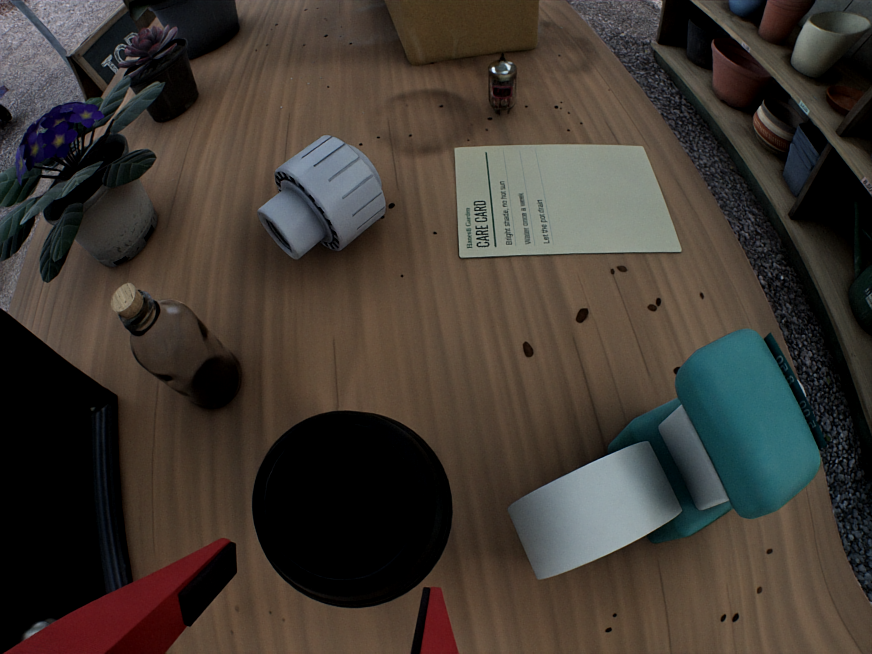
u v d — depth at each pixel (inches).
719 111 61.54
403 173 13.61
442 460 9.83
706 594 7.93
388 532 5.37
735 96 59.47
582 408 10.08
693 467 6.88
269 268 12.44
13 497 8.12
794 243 50.48
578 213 12.41
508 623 8.22
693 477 6.96
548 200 12.68
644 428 7.81
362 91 15.77
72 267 13.50
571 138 13.85
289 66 17.26
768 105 55.17
